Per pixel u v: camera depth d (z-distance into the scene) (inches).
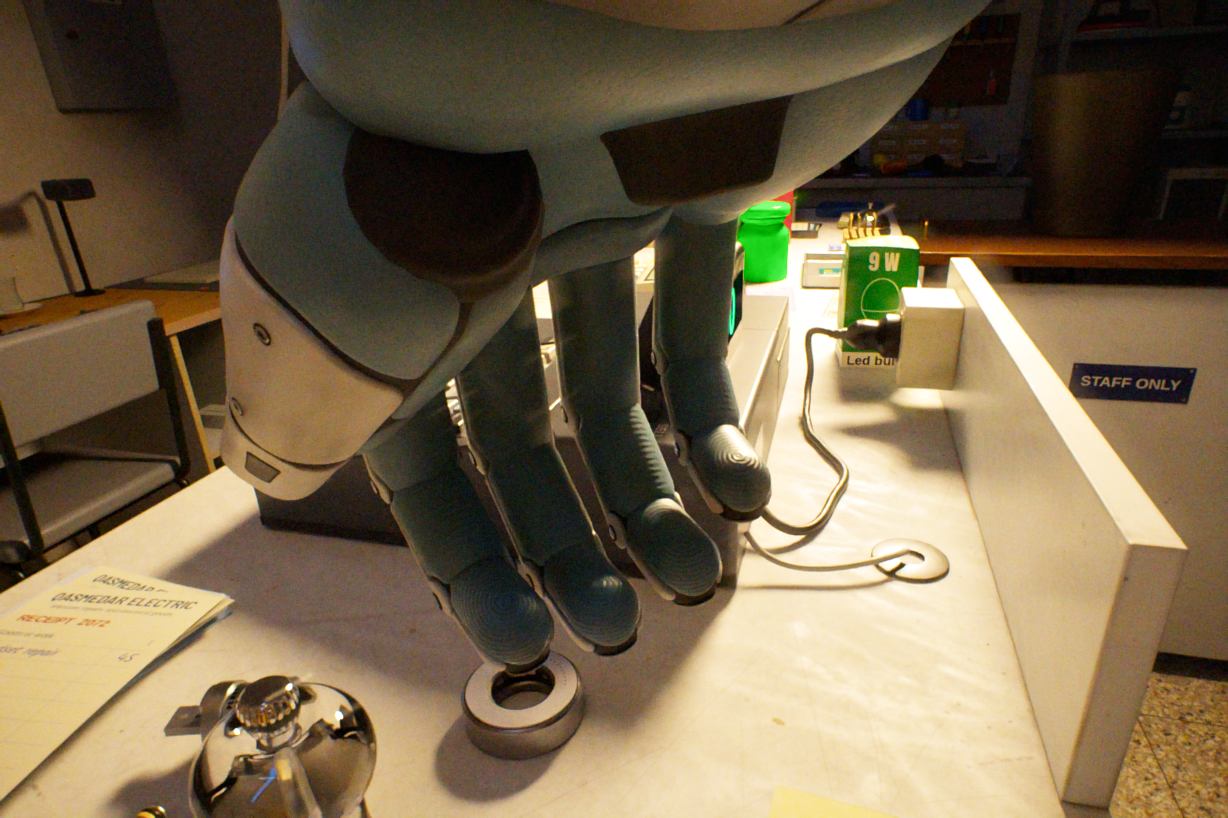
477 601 4.93
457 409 17.46
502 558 5.47
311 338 2.65
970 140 134.15
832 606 14.65
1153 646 9.10
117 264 82.67
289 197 2.37
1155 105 52.17
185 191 90.46
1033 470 12.96
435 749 11.66
